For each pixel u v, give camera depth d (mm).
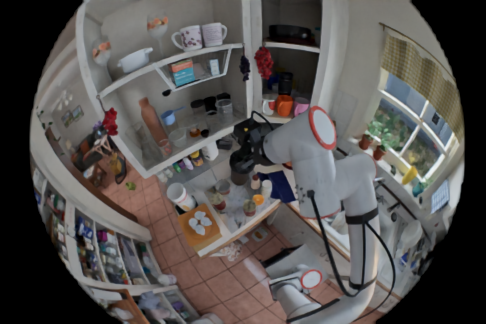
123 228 824
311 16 547
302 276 391
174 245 1225
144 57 331
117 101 430
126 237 882
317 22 550
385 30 233
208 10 468
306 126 192
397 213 506
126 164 2172
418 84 220
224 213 738
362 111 652
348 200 203
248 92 638
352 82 621
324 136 192
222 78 783
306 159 200
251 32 442
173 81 458
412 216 336
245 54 499
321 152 193
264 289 869
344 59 580
